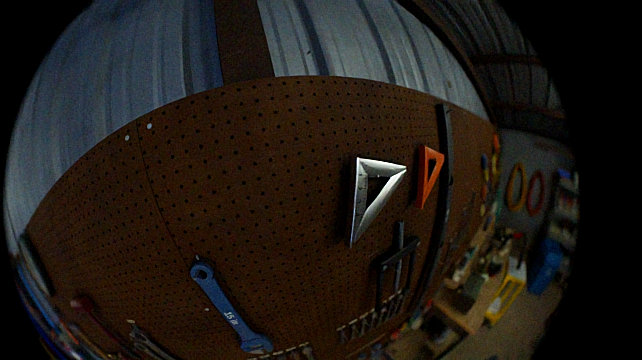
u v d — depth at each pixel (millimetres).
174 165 217
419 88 468
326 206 318
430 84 484
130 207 203
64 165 159
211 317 312
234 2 165
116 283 214
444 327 928
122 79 191
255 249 298
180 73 255
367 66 385
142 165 196
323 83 250
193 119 207
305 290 367
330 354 573
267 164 264
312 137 273
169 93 263
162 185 217
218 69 283
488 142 741
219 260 282
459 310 710
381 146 323
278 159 267
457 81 568
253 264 305
